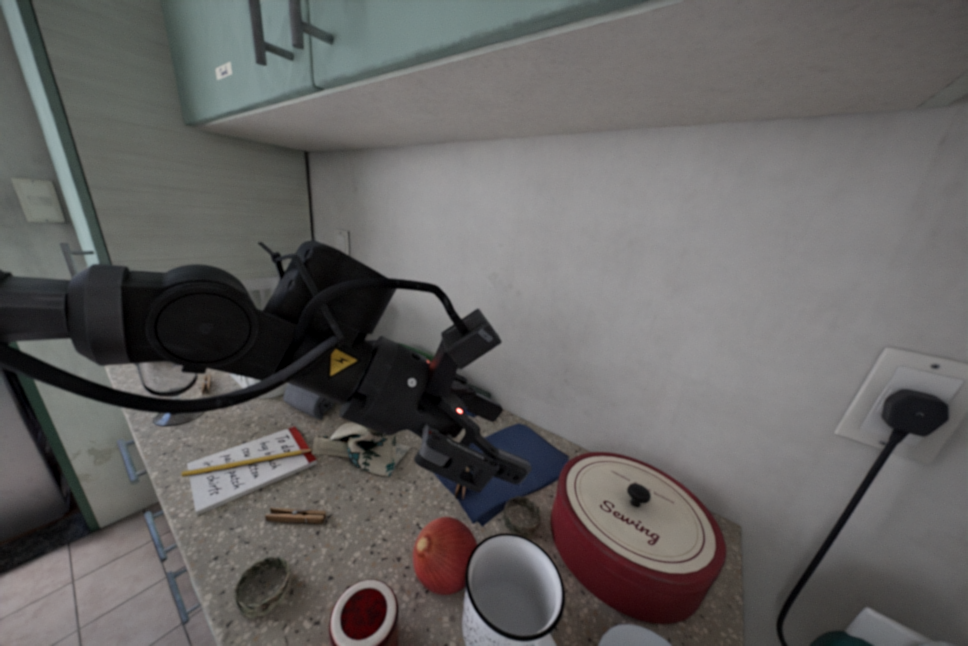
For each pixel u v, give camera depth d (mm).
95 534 1222
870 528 385
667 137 420
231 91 534
